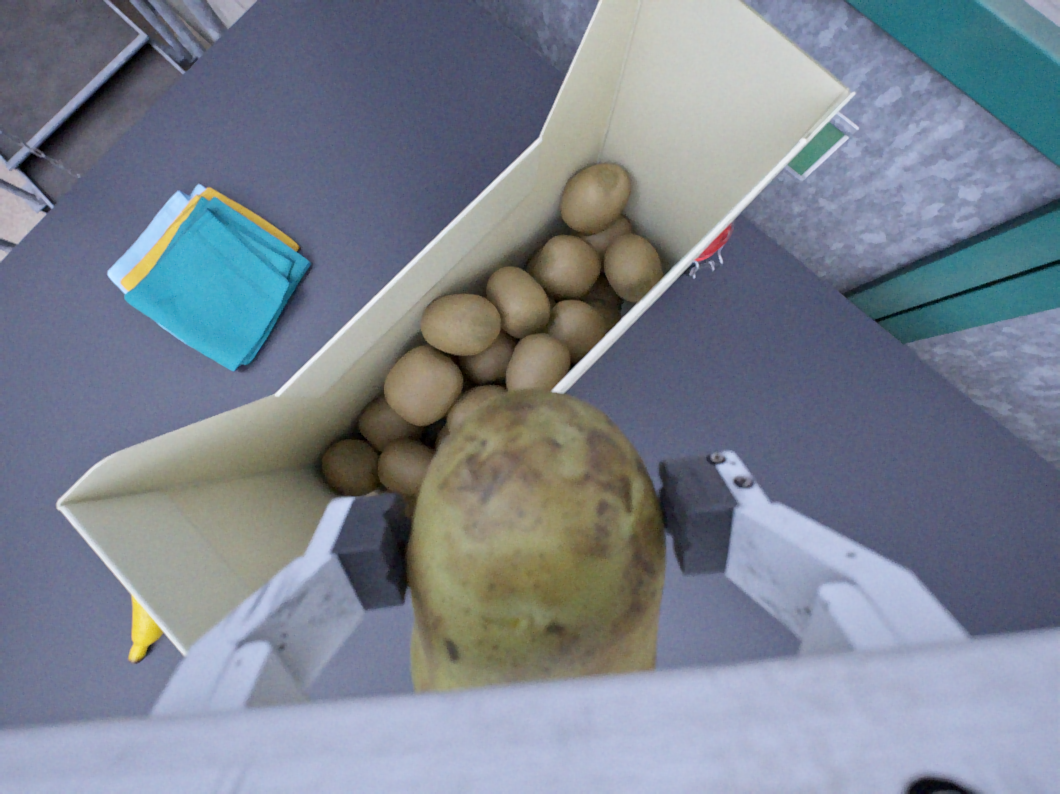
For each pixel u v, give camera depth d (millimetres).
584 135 274
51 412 435
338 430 340
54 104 1153
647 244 318
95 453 430
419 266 236
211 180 453
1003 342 502
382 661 404
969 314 485
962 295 474
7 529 425
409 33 462
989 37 309
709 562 87
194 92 462
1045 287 407
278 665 68
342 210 446
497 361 309
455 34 460
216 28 599
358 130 453
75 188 456
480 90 453
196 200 428
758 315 424
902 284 518
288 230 445
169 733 52
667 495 93
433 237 440
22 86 1170
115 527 171
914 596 60
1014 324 476
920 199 448
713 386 419
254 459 263
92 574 419
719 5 179
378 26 463
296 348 434
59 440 432
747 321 424
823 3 381
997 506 401
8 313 446
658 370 422
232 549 213
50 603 418
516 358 287
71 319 443
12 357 441
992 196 400
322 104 457
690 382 420
